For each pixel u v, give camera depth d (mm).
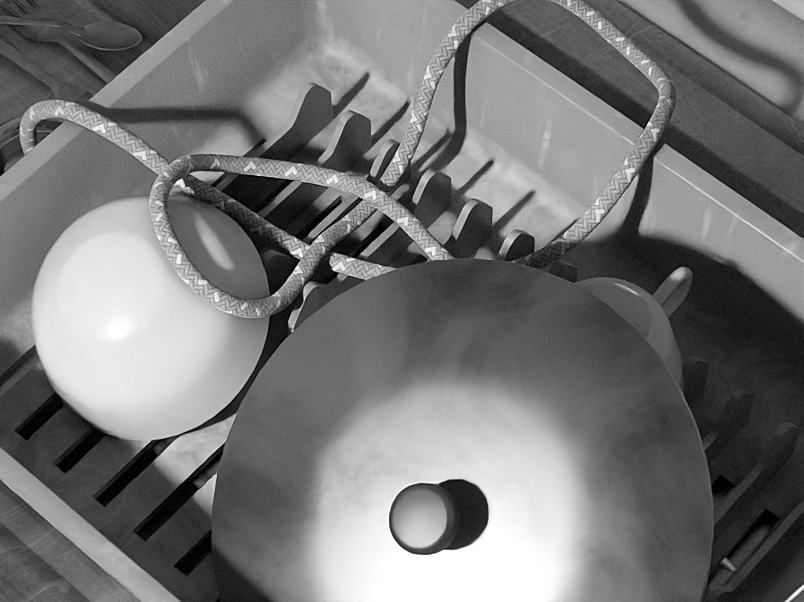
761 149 1277
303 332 1121
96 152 1207
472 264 1097
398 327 1098
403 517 1044
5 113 1500
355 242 1241
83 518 1073
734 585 1105
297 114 1248
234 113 1281
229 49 1251
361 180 1216
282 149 1257
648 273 1226
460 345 1083
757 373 1196
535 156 1240
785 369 1193
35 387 1197
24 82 1513
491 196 1256
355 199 1226
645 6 1334
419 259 1241
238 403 1190
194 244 1147
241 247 1170
